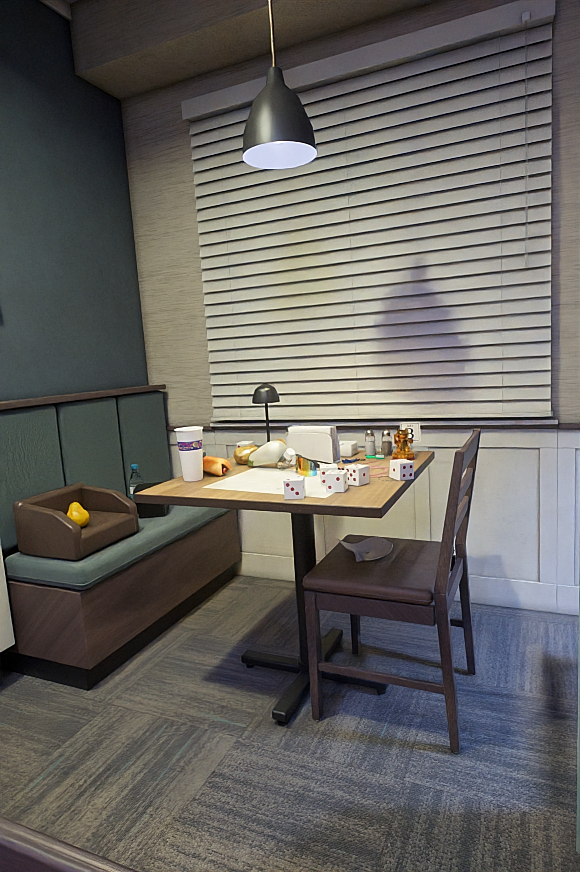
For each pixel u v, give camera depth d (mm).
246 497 1500
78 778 1518
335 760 1525
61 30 2410
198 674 1988
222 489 1612
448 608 1481
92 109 2578
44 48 2327
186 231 2715
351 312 2385
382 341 2360
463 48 2069
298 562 1831
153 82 2595
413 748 1552
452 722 1508
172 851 1272
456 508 1414
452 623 1880
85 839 1319
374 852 1237
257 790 1436
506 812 1321
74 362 2478
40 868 305
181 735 1667
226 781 1474
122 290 2765
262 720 1713
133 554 2054
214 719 1732
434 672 1910
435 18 2127
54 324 2375
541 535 2250
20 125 2219
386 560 1723
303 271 2456
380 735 1613
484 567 2372
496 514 2318
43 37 2323
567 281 2084
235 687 1895
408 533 2487
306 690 1805
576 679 1821
